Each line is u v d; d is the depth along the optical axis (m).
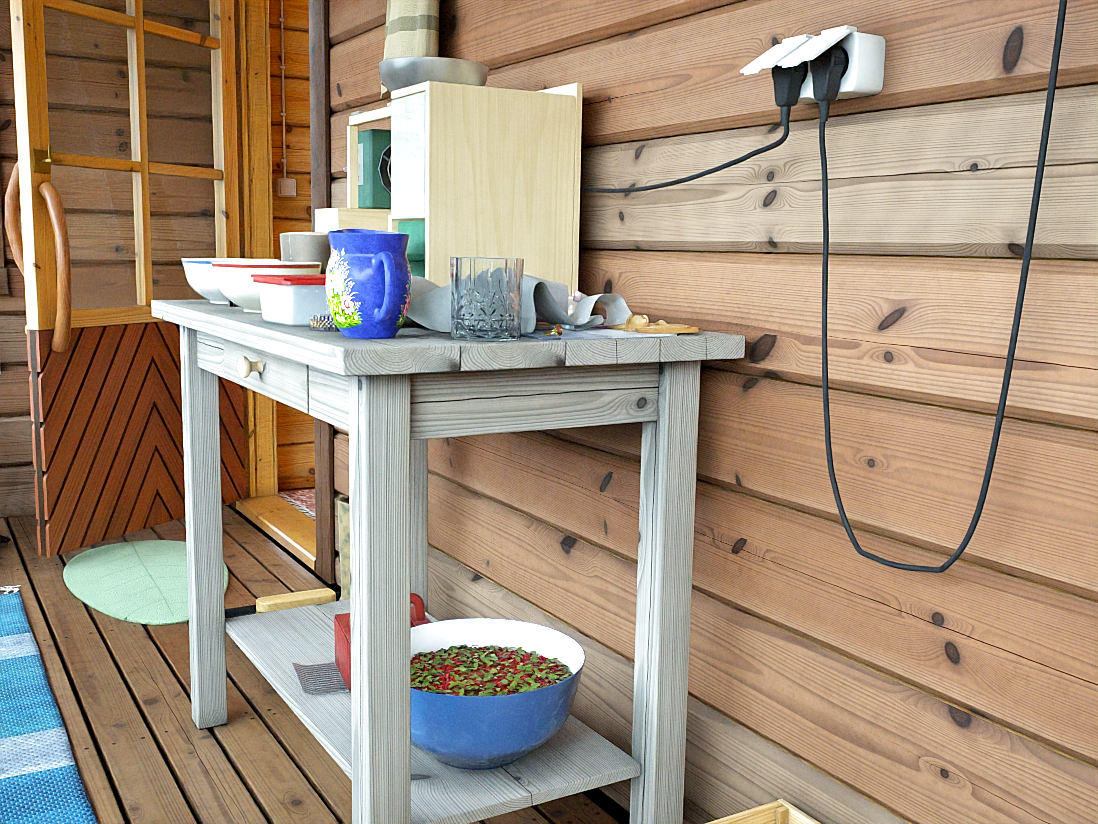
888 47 1.227
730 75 1.458
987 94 1.136
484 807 1.399
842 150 1.296
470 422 1.300
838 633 1.349
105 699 2.183
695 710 1.616
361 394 1.218
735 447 1.495
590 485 1.819
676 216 1.577
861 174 1.272
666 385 1.422
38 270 2.872
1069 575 1.074
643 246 1.666
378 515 1.236
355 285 1.237
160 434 3.320
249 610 2.684
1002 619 1.144
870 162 1.260
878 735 1.302
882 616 1.286
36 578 2.949
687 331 1.412
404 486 1.248
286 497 3.938
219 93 3.453
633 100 1.650
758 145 1.420
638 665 1.517
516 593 2.082
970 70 1.137
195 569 2.008
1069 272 1.058
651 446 1.459
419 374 1.257
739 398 1.482
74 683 2.274
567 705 1.489
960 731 1.199
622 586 1.755
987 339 1.139
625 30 1.677
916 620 1.242
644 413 1.430
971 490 1.167
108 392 3.121
